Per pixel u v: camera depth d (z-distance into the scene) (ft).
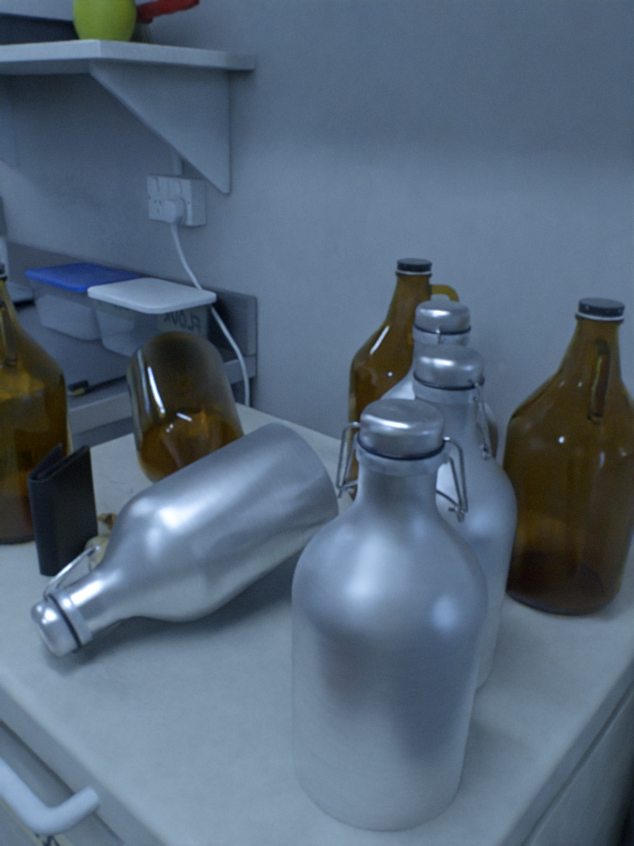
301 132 3.562
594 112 2.674
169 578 2.021
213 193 4.072
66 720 1.877
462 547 1.527
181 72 3.533
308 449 2.263
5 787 1.794
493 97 2.901
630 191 2.669
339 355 3.797
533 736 1.863
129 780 1.716
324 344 3.844
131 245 4.686
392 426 1.380
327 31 3.312
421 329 2.206
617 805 2.730
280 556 2.224
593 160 2.722
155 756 1.779
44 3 4.585
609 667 2.108
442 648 1.427
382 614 1.406
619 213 2.714
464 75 2.954
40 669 2.044
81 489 2.516
